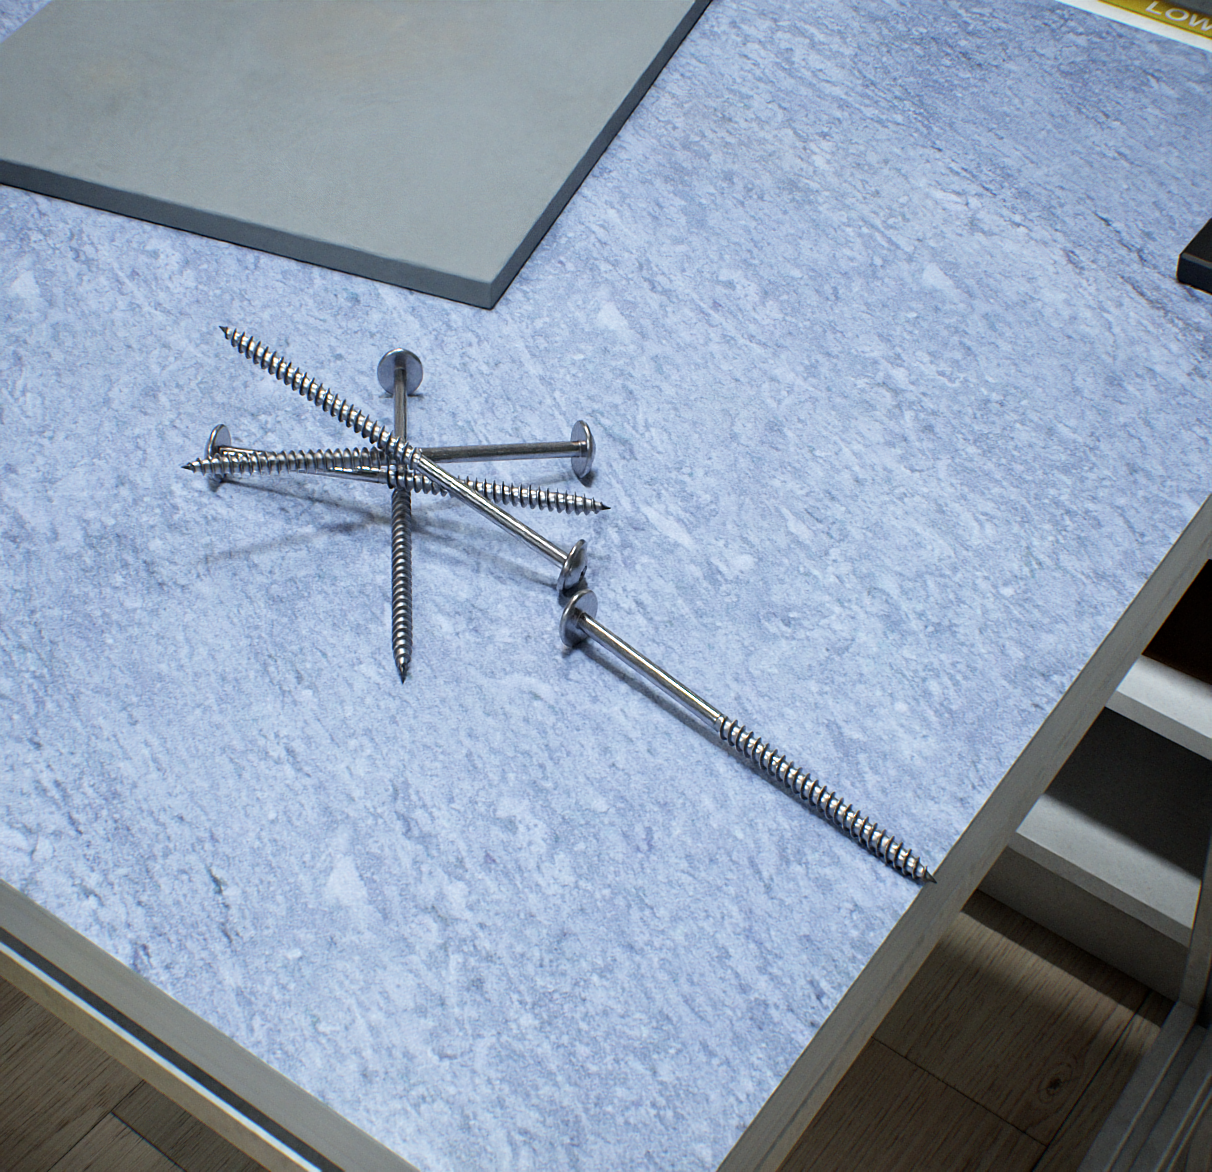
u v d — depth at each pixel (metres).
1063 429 0.930
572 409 0.935
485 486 0.862
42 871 0.742
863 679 0.816
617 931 0.726
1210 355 0.971
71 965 0.735
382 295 0.996
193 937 0.722
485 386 0.947
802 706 0.805
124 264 1.012
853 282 1.009
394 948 0.720
